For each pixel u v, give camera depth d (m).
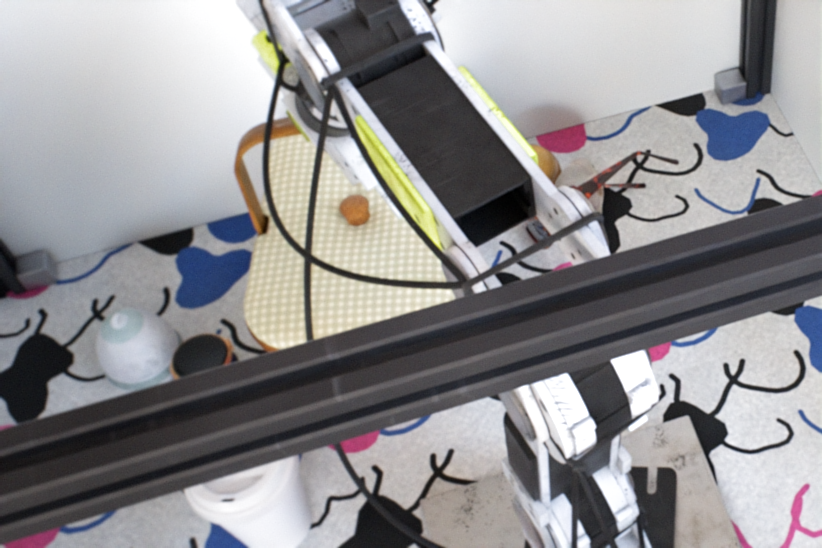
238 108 1.156
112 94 1.095
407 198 0.657
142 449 0.415
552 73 1.259
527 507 0.843
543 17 1.196
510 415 0.691
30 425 0.422
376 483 1.072
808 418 1.103
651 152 1.306
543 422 0.660
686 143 1.313
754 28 1.265
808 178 1.279
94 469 0.411
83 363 1.157
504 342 0.439
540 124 1.312
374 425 0.446
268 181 0.707
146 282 1.214
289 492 0.966
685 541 1.019
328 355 0.437
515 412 0.672
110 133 1.128
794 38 1.227
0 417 1.122
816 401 1.114
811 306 1.178
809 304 1.180
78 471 0.411
